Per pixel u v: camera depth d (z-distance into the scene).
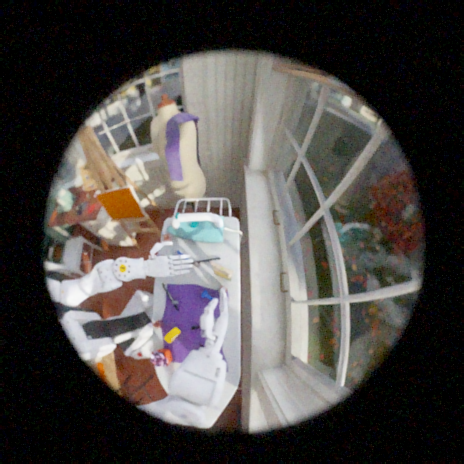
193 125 0.479
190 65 0.365
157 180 1.293
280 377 0.399
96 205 0.876
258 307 0.619
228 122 0.805
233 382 0.412
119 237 1.241
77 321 0.299
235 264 0.616
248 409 0.585
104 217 0.967
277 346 0.544
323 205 0.371
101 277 0.341
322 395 0.196
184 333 0.491
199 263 0.611
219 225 0.582
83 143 0.386
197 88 0.531
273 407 0.221
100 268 0.344
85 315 0.365
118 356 0.969
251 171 0.951
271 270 0.689
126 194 0.785
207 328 0.251
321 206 0.382
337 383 0.180
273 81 0.378
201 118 0.748
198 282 0.579
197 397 0.151
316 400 0.194
